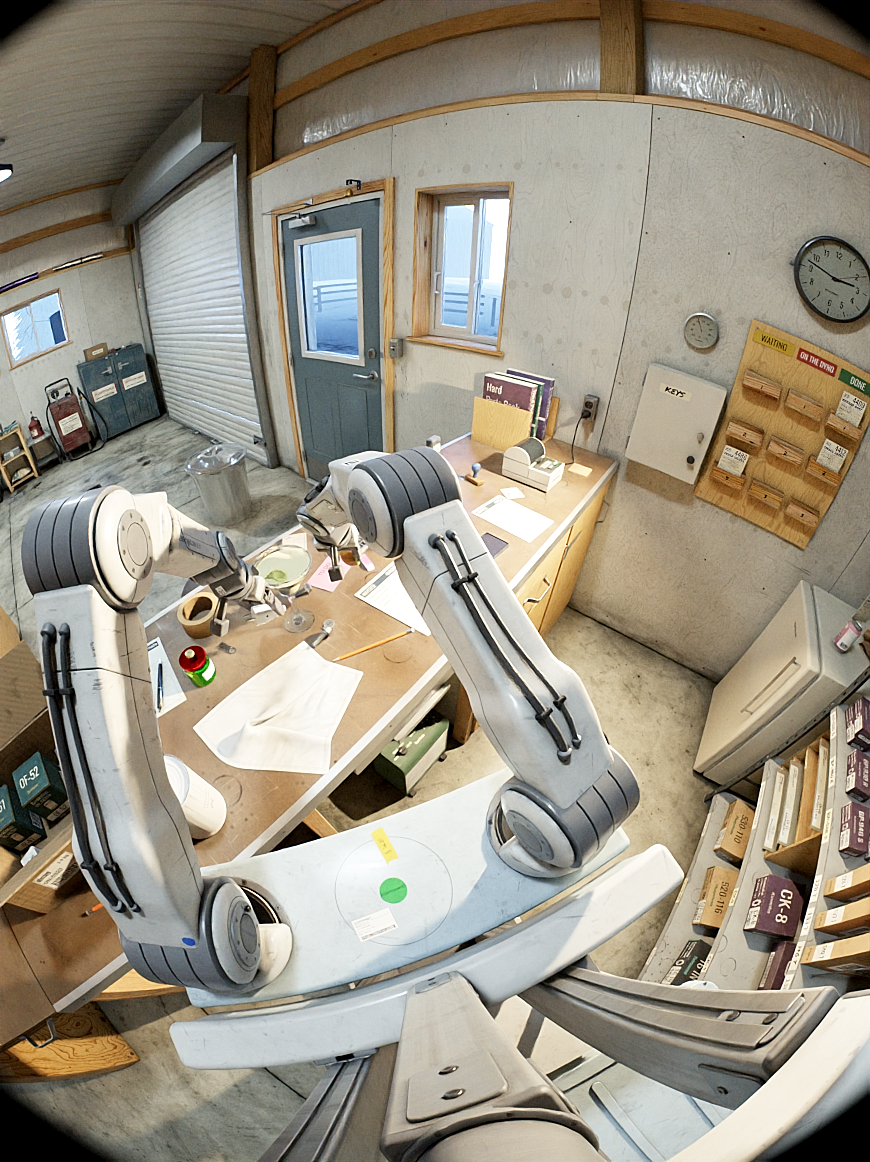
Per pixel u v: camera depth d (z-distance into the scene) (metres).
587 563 1.965
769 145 0.498
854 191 0.396
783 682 1.007
